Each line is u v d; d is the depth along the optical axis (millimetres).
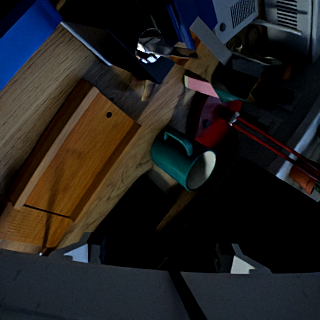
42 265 111
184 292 96
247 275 120
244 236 442
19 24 188
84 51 296
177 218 710
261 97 180
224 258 155
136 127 386
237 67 155
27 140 301
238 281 114
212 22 352
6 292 90
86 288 101
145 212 546
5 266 105
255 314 94
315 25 574
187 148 404
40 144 307
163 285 109
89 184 391
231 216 467
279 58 866
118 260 568
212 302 100
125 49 217
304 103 743
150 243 552
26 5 208
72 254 141
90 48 290
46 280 102
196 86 426
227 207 477
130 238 556
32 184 299
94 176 390
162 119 457
